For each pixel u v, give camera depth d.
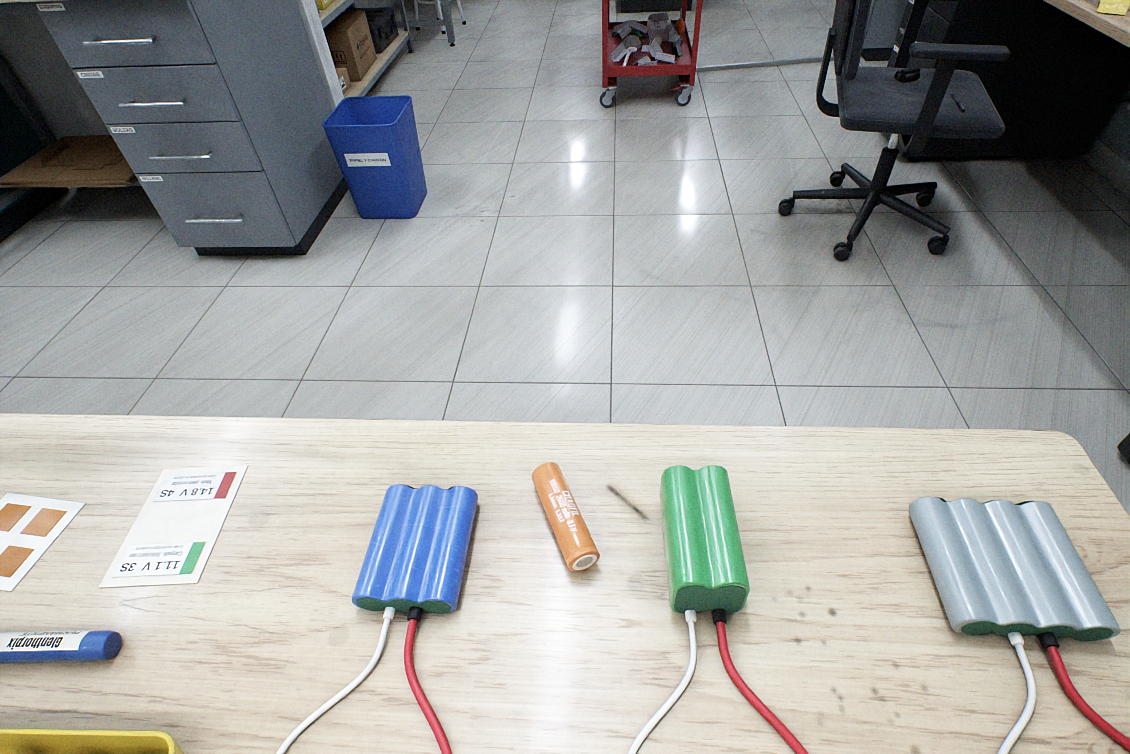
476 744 0.271
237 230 2.076
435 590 0.304
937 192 2.309
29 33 2.257
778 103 2.976
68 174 2.247
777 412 1.569
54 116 2.486
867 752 0.261
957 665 0.284
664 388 1.649
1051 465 0.361
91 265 2.224
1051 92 2.245
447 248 2.193
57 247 2.326
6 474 0.393
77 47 1.670
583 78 3.344
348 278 2.088
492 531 0.347
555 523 0.331
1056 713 0.269
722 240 2.146
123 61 1.689
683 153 2.641
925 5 1.920
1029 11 2.064
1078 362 1.645
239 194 1.973
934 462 0.366
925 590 0.311
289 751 0.272
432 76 3.479
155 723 0.283
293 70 2.088
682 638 0.299
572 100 3.126
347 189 2.540
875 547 0.329
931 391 1.596
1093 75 2.195
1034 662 0.284
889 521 0.339
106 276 2.167
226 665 0.300
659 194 2.398
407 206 2.311
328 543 0.346
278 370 1.772
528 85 3.307
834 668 0.286
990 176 2.376
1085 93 2.241
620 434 0.393
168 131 1.831
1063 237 2.062
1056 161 2.436
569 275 2.040
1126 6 1.445
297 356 1.812
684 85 2.909
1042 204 2.215
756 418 1.558
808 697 0.278
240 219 1.998
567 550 0.319
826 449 0.377
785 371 1.673
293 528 0.354
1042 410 1.534
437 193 2.489
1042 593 0.289
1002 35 2.121
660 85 3.217
